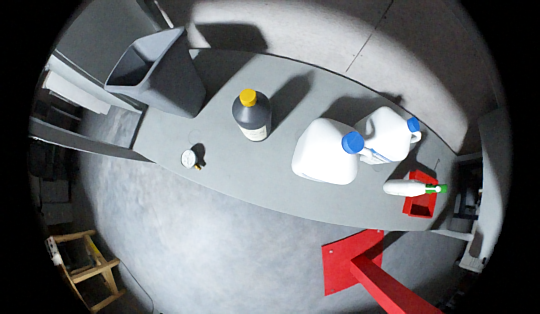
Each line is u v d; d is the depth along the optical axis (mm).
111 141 731
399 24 198
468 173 413
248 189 451
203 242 631
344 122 489
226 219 657
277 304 554
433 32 121
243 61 537
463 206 366
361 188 448
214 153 470
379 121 314
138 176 688
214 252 622
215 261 612
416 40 203
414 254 567
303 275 597
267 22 412
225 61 539
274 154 469
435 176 446
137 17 257
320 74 525
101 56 204
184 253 613
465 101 190
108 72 284
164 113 499
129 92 194
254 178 457
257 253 626
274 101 501
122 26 216
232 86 514
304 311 534
